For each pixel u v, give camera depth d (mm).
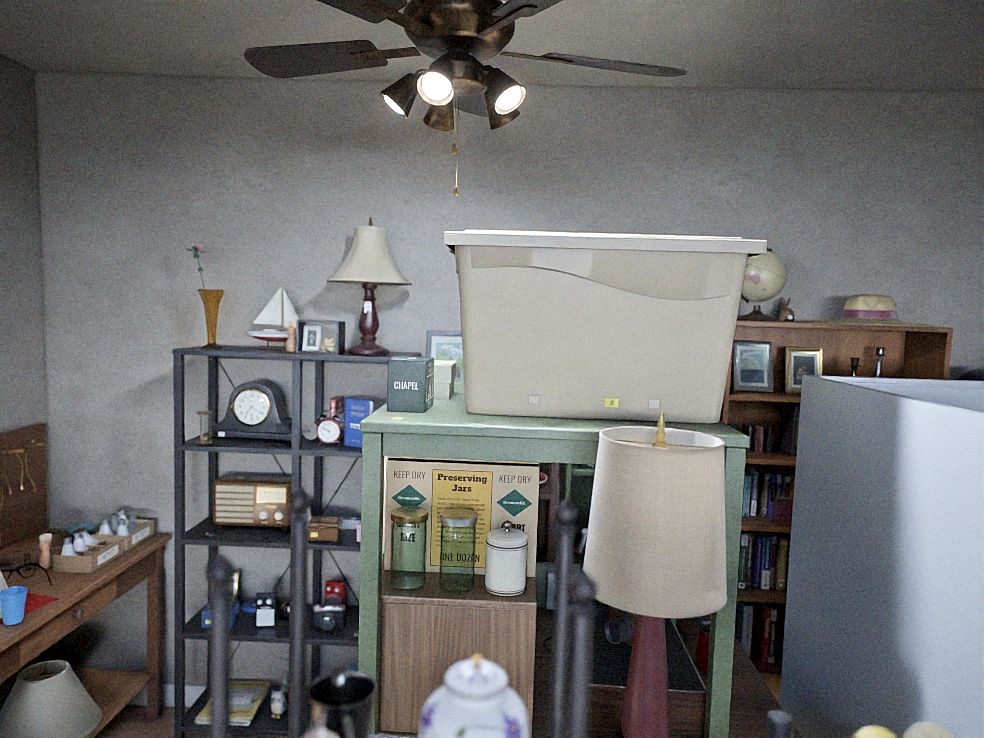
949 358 2603
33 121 2935
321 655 3124
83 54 2712
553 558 2690
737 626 2898
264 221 2954
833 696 1688
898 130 2815
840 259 2871
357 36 2406
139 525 3029
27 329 2936
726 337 1519
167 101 2924
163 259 2987
